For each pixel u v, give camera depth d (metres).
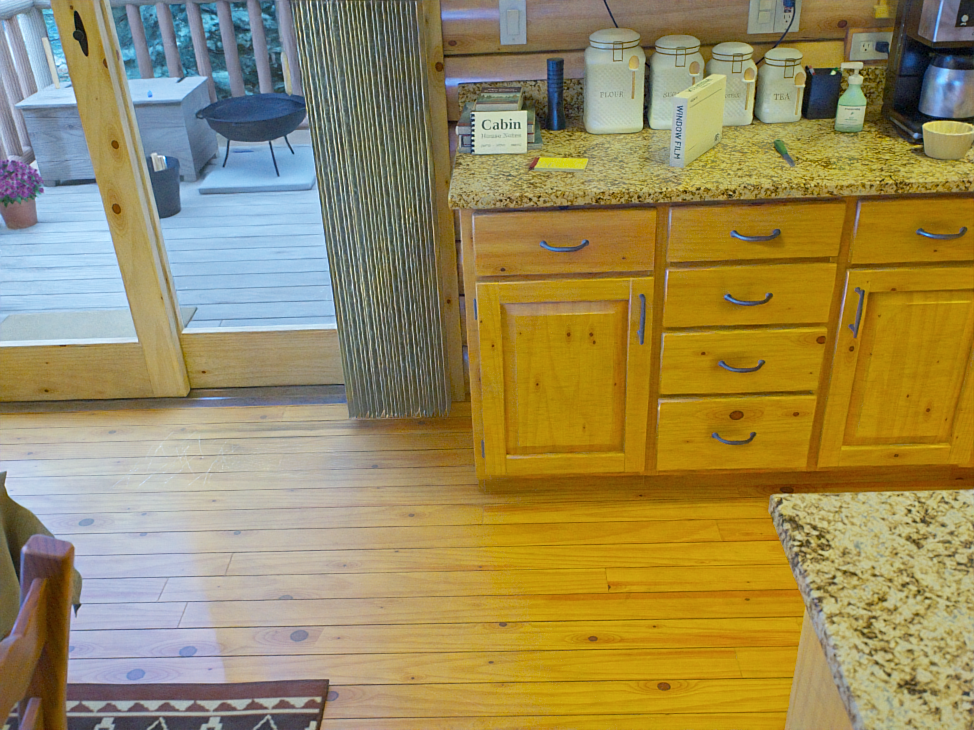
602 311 2.235
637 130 2.412
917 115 2.288
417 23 2.354
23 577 0.875
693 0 2.450
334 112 2.493
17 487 2.739
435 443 2.842
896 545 1.018
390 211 2.649
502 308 2.247
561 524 2.487
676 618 2.176
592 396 2.350
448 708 1.981
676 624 2.160
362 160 2.558
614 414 2.381
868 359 2.288
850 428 2.393
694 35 2.500
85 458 2.855
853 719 0.846
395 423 2.949
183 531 2.531
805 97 2.453
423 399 2.910
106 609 2.283
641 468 2.454
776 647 2.086
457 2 2.466
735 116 2.417
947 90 2.188
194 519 2.572
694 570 2.312
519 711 1.966
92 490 2.710
